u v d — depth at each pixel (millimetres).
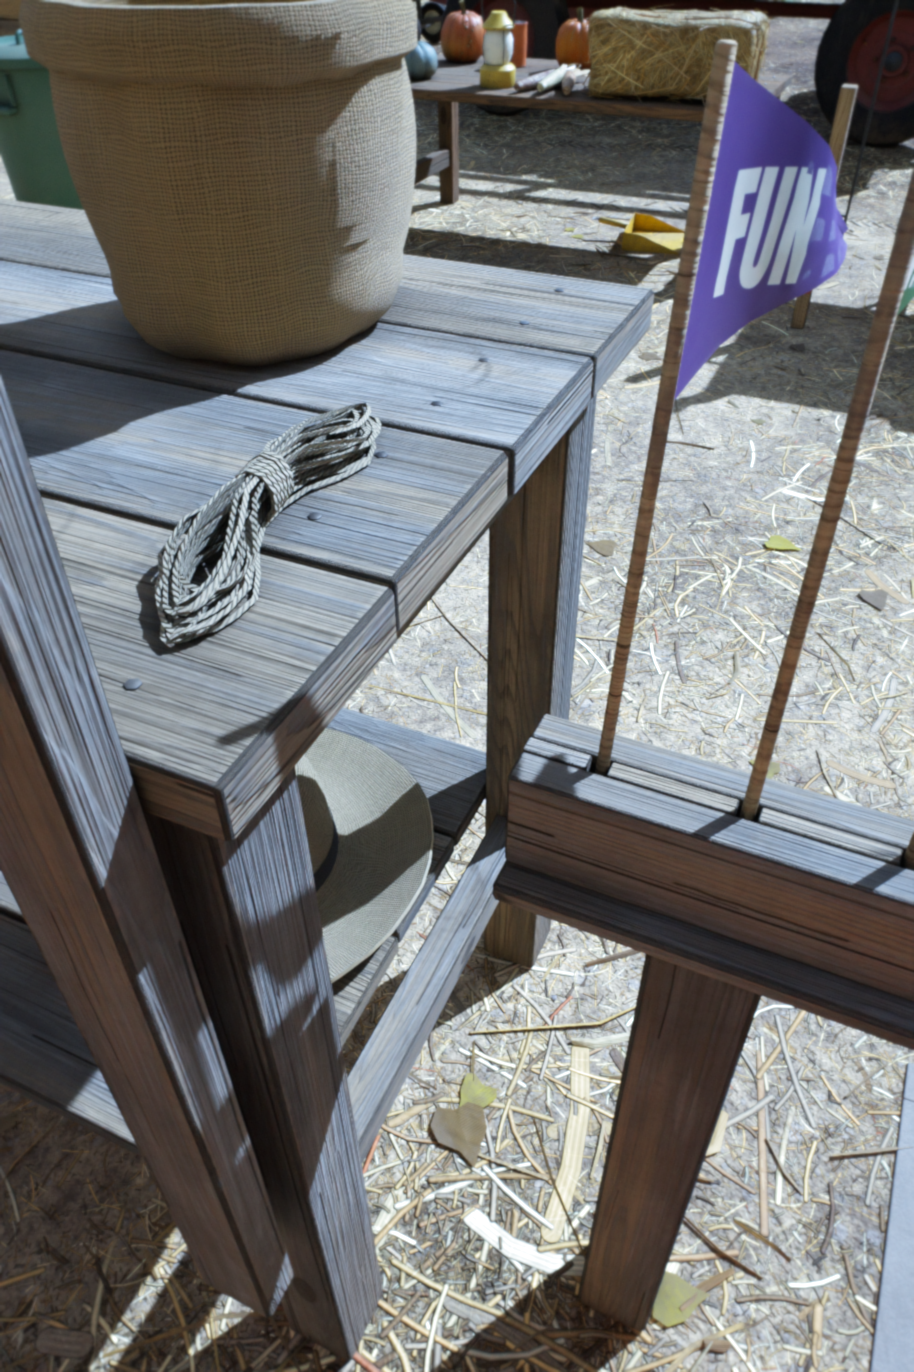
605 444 2381
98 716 357
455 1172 1085
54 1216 1054
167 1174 591
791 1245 1025
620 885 571
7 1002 912
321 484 541
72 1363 952
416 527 511
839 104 2550
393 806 1070
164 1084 492
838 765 1552
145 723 400
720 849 519
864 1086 1154
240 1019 555
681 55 2874
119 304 762
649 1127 716
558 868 586
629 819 534
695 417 2487
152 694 413
